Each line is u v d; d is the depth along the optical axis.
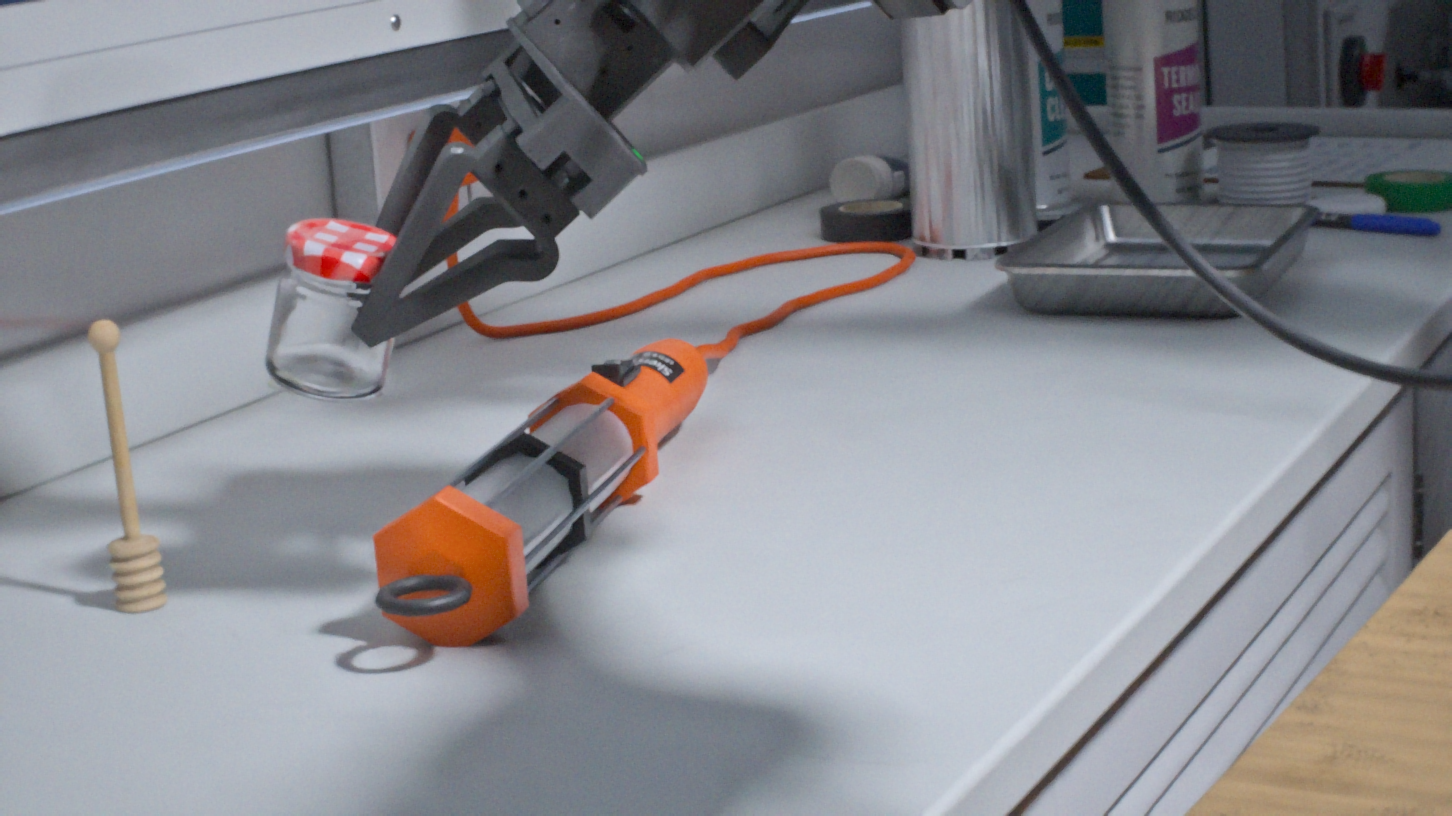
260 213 1.244
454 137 1.286
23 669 0.830
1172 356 1.180
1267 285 1.298
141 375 1.145
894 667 0.776
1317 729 0.653
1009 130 1.456
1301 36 3.004
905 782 0.682
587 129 0.772
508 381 1.231
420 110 1.308
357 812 0.687
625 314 1.373
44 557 0.970
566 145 0.773
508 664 0.806
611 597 0.870
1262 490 0.947
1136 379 1.138
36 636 0.867
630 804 0.681
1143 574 0.850
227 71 1.001
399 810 0.687
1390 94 3.592
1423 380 0.516
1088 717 0.769
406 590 0.813
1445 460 1.363
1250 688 1.031
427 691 0.785
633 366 1.022
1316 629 1.117
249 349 1.217
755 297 1.402
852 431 1.080
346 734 0.750
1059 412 1.087
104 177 0.944
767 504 0.974
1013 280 1.293
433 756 0.727
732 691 0.766
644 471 0.977
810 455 1.045
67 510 1.041
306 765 0.726
